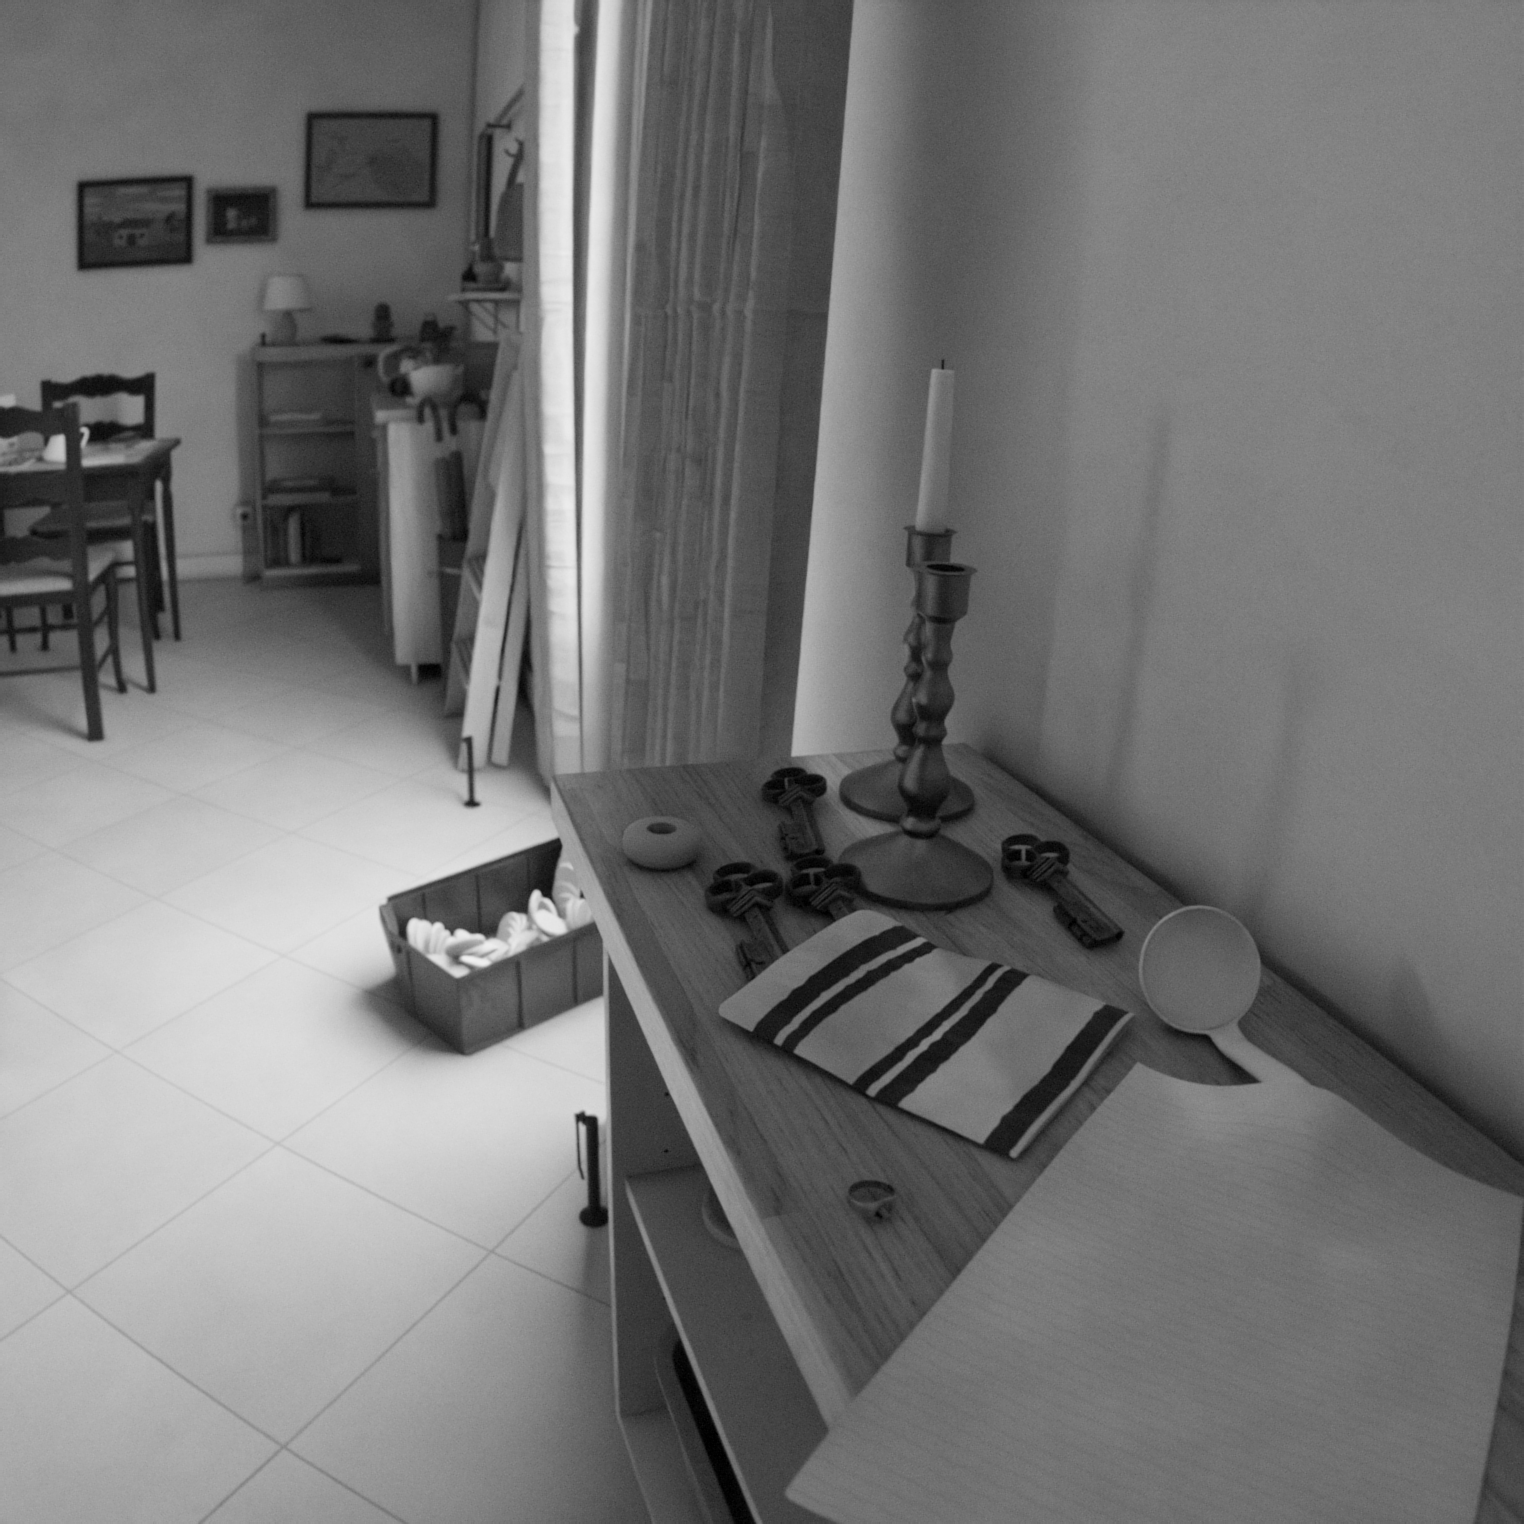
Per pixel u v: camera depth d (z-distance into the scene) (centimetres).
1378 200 54.6
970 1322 40.5
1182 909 60.6
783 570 96.6
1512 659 50.4
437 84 458.2
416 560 356.1
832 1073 55.6
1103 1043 57.4
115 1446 108.3
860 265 117.1
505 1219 153.2
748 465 100.0
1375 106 53.4
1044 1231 45.3
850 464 123.5
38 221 421.0
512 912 227.6
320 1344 128.1
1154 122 71.2
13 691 344.4
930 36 98.1
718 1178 51.6
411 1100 176.2
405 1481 110.9
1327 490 61.4
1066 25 78.6
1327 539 61.8
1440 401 52.9
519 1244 148.8
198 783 285.9
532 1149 167.8
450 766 306.7
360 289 478.5
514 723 340.1
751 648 104.9
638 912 69.8
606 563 269.9
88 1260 134.5
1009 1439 35.3
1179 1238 44.7
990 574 98.0
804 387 92.9
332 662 387.6
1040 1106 52.7
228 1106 169.5
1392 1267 42.3
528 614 358.1
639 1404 113.8
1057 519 87.8
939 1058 56.6
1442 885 55.3
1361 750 60.5
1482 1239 43.3
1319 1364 37.7
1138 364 76.5
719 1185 51.5
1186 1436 35.0
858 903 72.3
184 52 417.9
